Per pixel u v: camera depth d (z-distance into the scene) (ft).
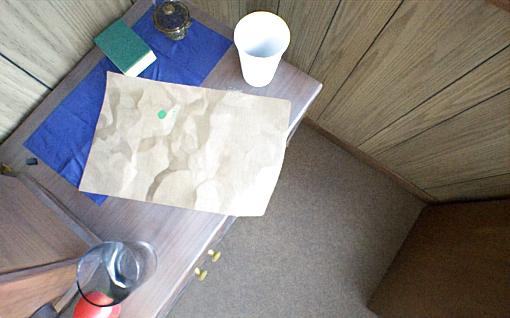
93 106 1.668
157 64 1.718
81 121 1.647
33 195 1.466
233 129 1.616
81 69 1.729
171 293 1.434
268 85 1.680
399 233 4.562
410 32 2.337
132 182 1.558
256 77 1.549
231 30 1.770
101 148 1.604
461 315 2.767
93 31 1.762
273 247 4.554
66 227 1.417
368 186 4.747
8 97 1.555
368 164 4.772
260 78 1.558
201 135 1.612
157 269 1.457
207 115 1.638
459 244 3.389
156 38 1.763
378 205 4.671
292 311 4.335
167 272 1.453
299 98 1.657
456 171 3.503
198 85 1.684
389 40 2.527
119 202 1.540
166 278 1.446
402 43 2.470
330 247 4.536
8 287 0.905
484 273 2.832
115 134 1.621
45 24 1.487
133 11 1.816
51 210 1.463
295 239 4.576
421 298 3.389
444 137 3.129
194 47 1.744
